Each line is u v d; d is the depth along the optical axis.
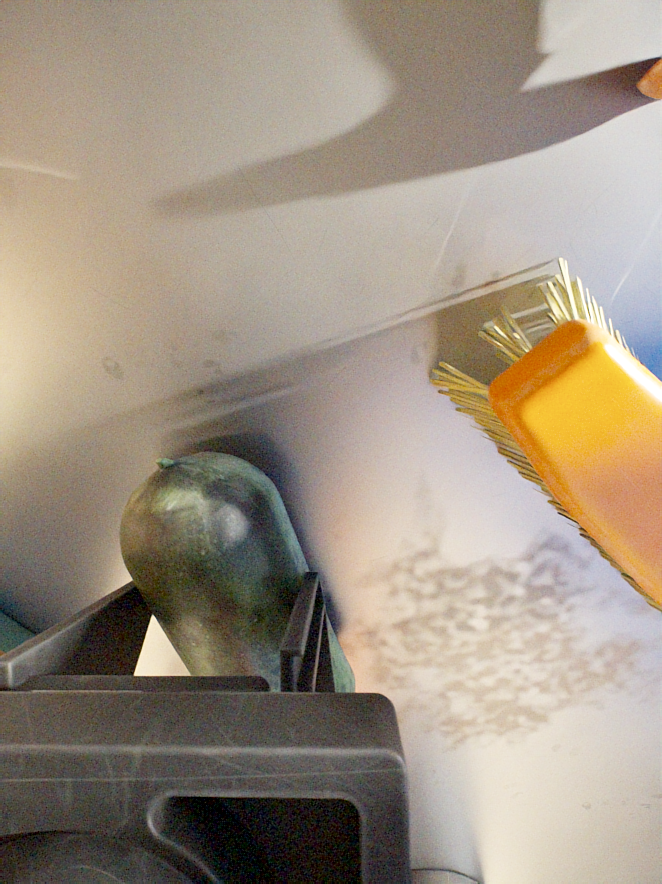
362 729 0.079
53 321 0.162
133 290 0.157
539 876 0.337
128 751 0.075
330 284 0.156
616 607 0.219
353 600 0.219
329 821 0.087
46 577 0.215
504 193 0.143
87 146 0.139
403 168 0.140
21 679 0.106
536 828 0.307
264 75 0.131
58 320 0.162
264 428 0.179
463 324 0.161
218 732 0.079
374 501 0.194
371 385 0.171
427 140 0.137
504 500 0.193
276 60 0.129
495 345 0.149
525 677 0.241
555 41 0.127
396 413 0.176
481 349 0.165
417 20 0.125
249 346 0.165
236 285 0.156
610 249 0.150
